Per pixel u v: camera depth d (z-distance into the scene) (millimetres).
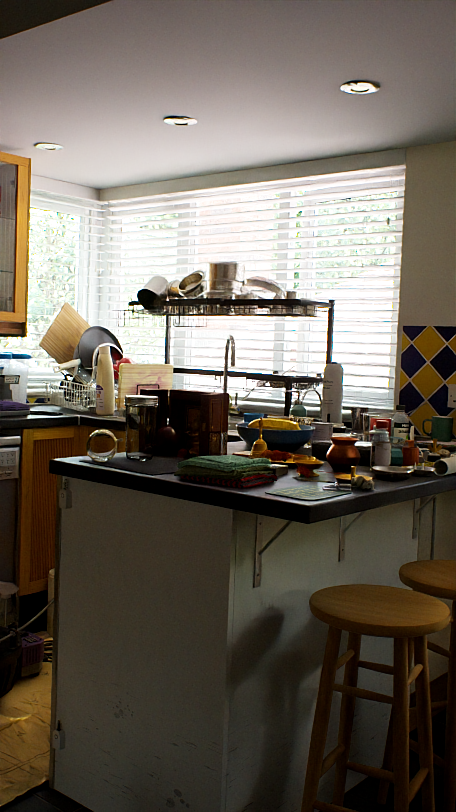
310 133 3130
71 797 2267
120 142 3383
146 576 2063
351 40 2184
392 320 3513
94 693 2197
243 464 1962
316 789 1909
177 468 2158
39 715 2752
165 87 2641
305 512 1726
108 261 4594
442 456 2593
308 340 3907
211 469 1973
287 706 2103
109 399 3645
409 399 3293
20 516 3446
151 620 2055
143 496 2064
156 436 2442
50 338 4045
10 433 3474
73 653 2248
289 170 3642
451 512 2754
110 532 2144
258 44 2238
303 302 3290
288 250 3719
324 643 2215
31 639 3076
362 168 3407
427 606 1930
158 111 2914
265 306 3375
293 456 2327
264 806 2057
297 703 2137
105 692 2169
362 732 2403
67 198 4434
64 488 2234
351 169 3440
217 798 1929
